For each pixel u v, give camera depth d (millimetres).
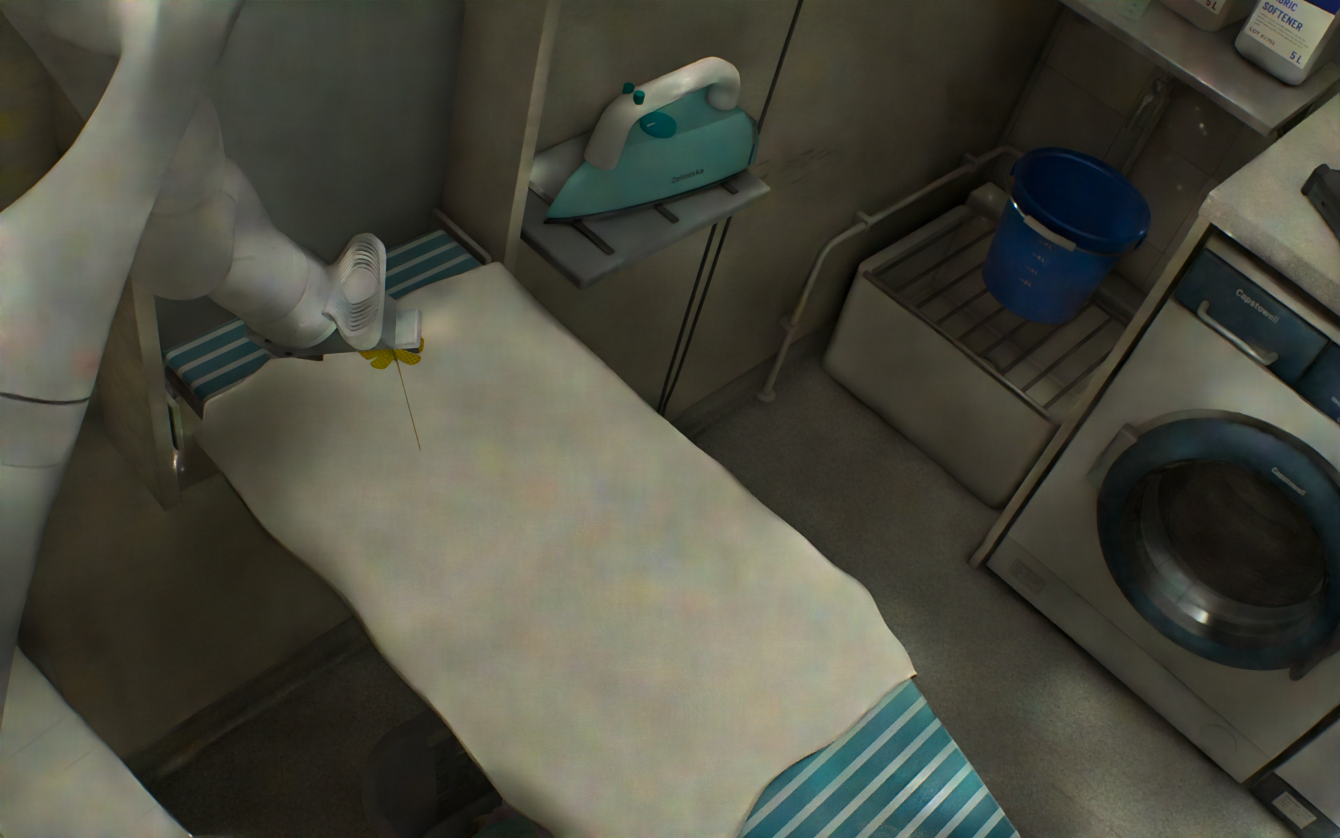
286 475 1069
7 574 535
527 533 1085
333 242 1272
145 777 1725
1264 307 1679
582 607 1048
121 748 1640
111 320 545
